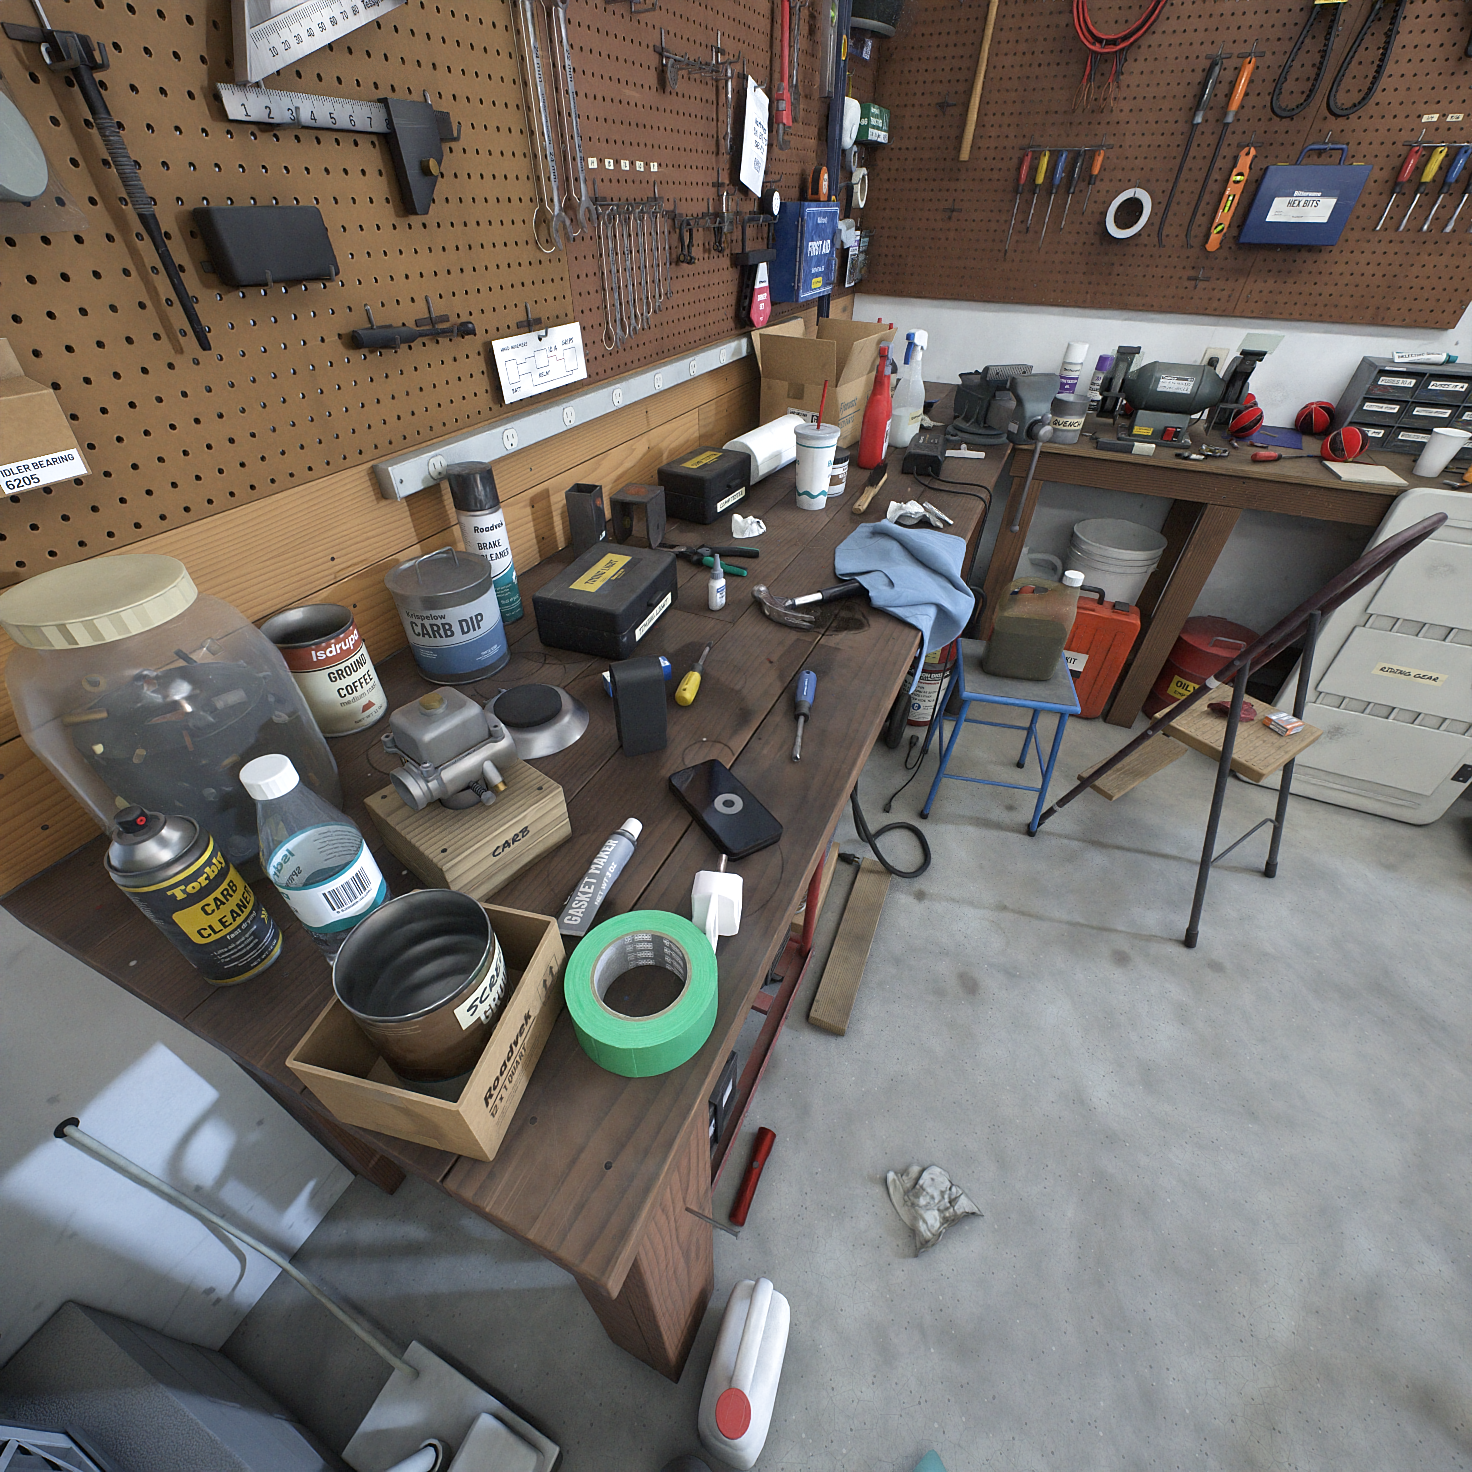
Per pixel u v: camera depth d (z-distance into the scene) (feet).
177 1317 3.314
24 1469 2.065
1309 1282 3.888
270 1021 1.836
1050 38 6.160
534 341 3.486
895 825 6.612
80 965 2.480
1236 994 5.293
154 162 1.988
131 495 2.161
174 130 2.009
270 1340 3.653
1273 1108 4.631
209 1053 3.069
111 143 1.829
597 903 2.063
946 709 7.945
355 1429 3.394
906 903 5.946
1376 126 5.676
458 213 2.944
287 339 2.455
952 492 5.109
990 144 6.744
